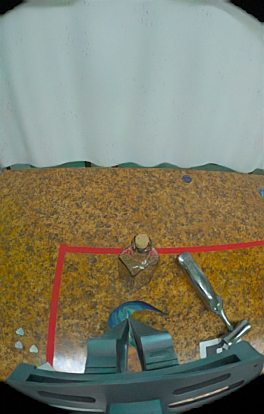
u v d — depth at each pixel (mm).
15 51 315
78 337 298
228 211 499
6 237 434
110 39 324
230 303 336
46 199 518
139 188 548
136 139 551
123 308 196
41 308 330
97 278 383
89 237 447
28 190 539
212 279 377
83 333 304
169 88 427
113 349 97
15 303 329
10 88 398
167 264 405
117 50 349
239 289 355
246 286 358
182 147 558
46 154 569
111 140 537
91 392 56
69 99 459
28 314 317
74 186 551
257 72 355
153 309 228
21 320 306
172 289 368
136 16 285
